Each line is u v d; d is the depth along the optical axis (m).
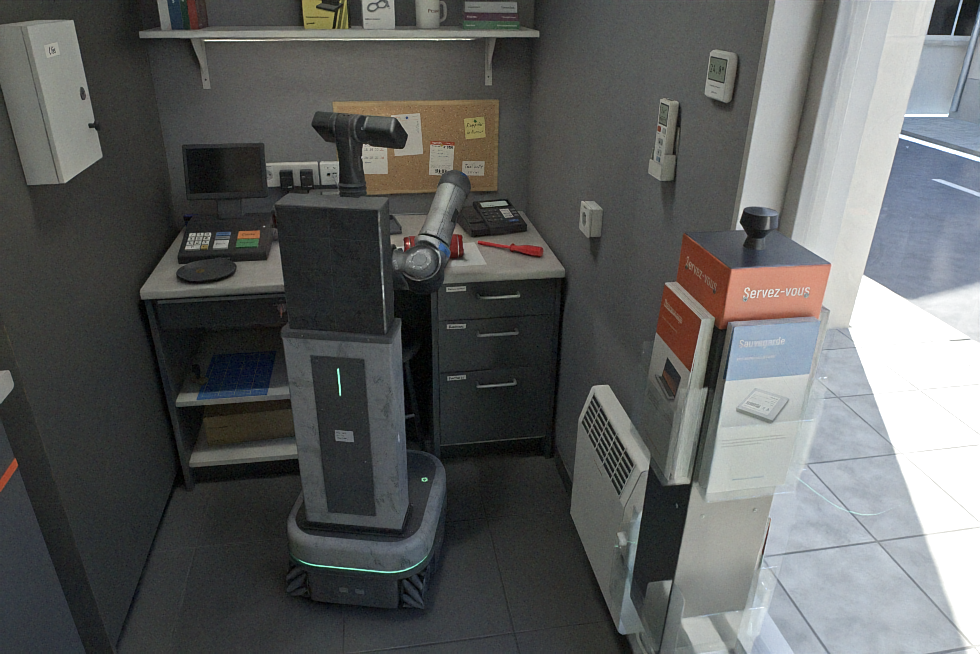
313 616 1.882
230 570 2.024
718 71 1.165
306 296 1.558
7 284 1.297
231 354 2.480
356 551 1.789
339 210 1.460
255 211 2.581
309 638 1.818
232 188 2.307
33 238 1.410
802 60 1.065
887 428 2.727
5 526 1.270
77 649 1.525
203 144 2.275
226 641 1.803
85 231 1.675
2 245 1.287
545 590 1.977
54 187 1.519
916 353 3.297
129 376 1.916
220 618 1.869
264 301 2.065
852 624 1.876
